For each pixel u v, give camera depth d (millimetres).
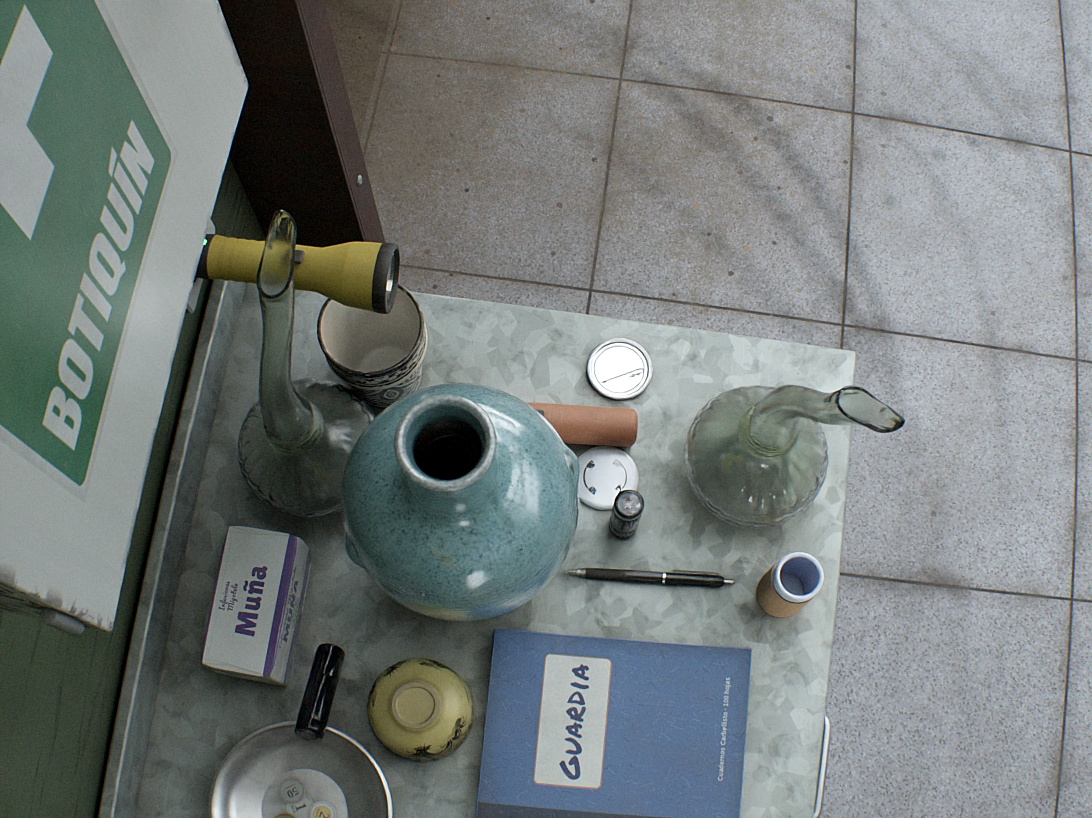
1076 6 2190
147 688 992
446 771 1002
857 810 1723
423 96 2109
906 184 2056
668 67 2129
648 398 1108
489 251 2013
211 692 1022
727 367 1118
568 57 2135
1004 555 1847
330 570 1058
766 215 2035
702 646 1021
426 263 2006
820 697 1021
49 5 409
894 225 2030
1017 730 1757
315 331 1130
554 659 1018
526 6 2171
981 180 2060
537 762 990
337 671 1005
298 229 1219
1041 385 1938
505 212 2035
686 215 2034
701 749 993
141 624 982
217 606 976
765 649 1035
